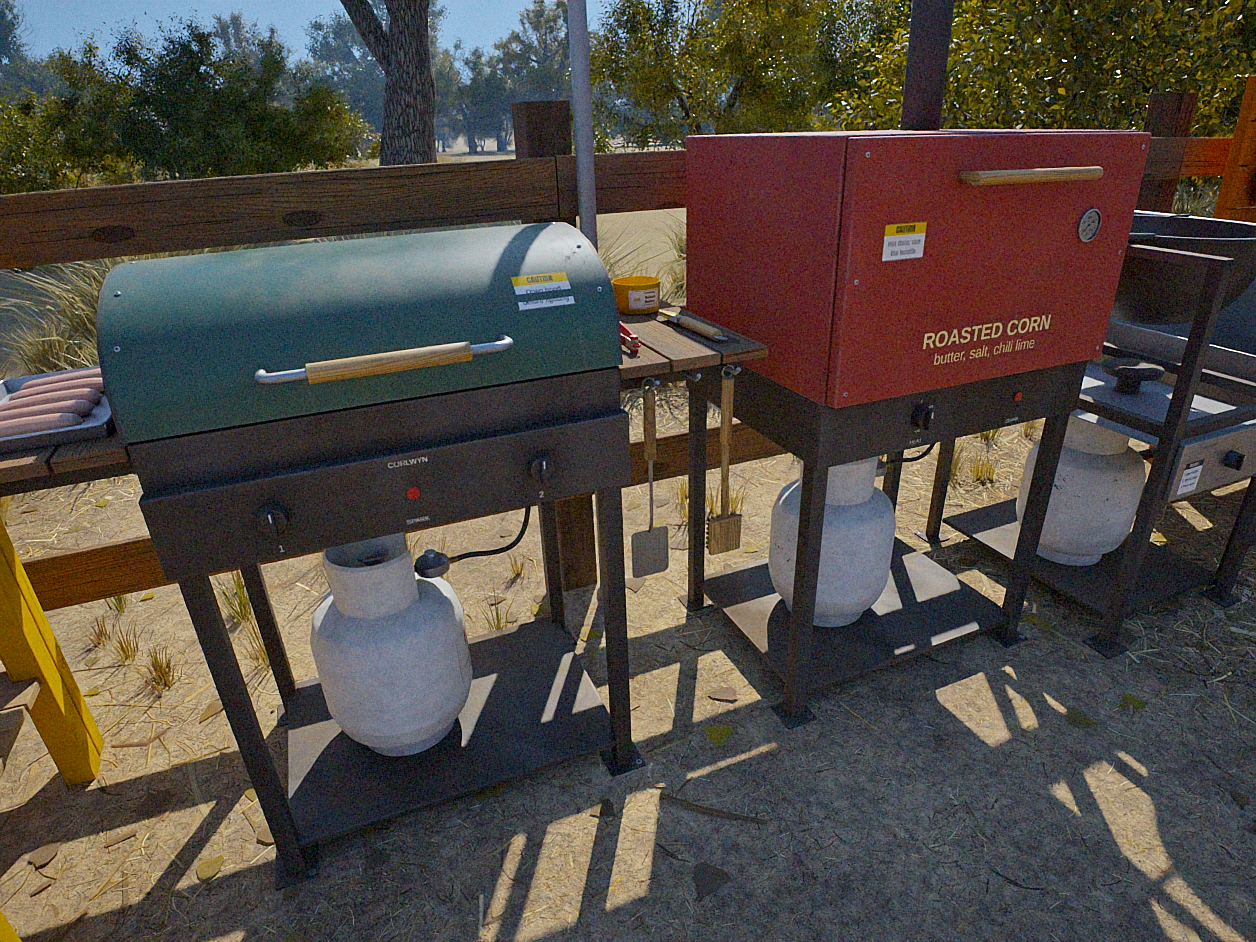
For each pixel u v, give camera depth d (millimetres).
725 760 1590
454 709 1511
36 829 1456
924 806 1459
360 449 1082
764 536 2453
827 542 1724
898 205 1197
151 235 1430
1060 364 1508
